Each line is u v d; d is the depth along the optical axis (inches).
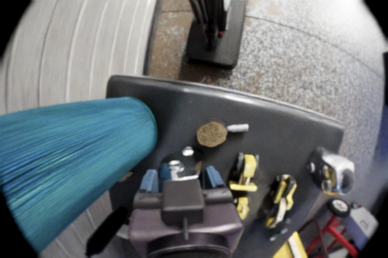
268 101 10.28
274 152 10.35
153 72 30.98
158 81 10.96
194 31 25.79
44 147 2.61
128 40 22.16
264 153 10.49
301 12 22.87
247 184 10.04
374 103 22.61
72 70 12.56
